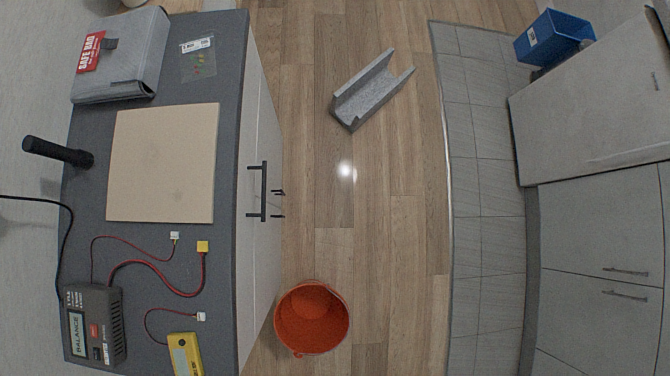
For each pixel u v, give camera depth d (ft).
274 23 4.361
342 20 4.374
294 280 3.931
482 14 4.446
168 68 1.318
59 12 1.113
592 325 2.411
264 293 2.241
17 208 1.011
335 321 3.419
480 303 3.893
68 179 1.255
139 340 1.174
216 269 1.216
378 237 3.999
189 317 1.191
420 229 4.012
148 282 1.206
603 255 2.390
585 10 3.394
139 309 1.191
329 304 3.859
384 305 3.896
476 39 4.374
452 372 3.775
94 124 1.287
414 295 3.911
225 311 1.196
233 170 1.266
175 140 1.246
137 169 1.231
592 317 2.433
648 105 1.744
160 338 1.178
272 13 4.385
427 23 4.381
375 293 3.915
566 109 2.871
